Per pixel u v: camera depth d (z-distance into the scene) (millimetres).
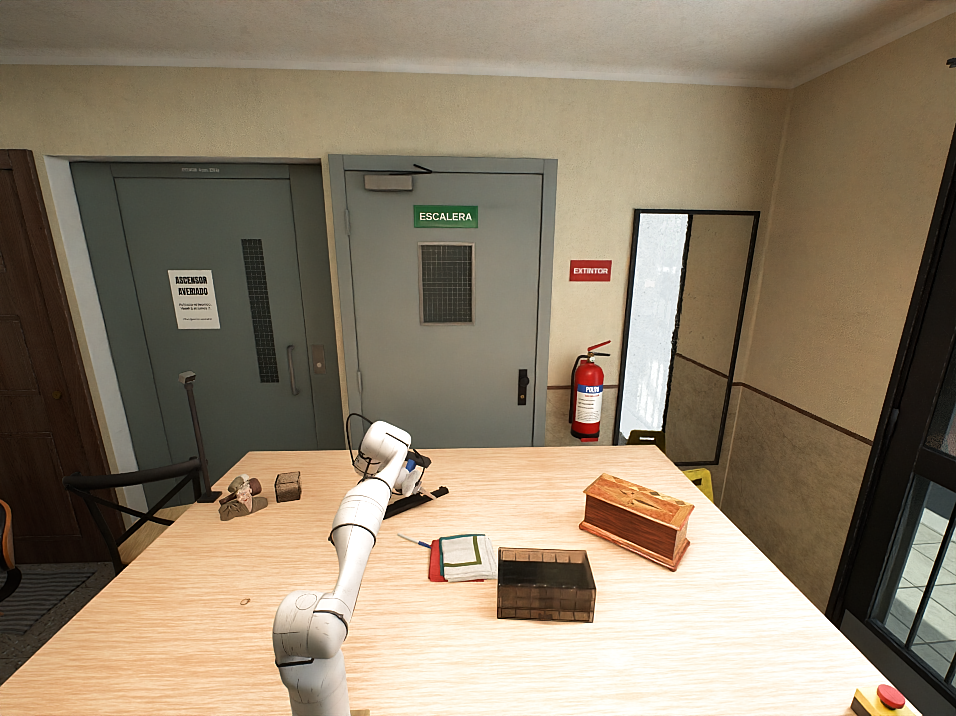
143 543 1808
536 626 1015
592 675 895
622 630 1004
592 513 1346
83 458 2131
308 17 1460
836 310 1731
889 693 775
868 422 1600
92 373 2037
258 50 1701
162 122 1783
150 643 957
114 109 1756
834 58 1694
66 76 1711
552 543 1308
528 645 965
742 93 1924
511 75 1837
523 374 2173
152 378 2185
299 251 2077
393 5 1390
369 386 2134
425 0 1361
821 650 949
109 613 1035
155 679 875
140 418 2236
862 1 1326
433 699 845
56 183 1843
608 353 2209
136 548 1778
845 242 1684
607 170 1970
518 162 1902
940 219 1335
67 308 1937
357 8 1407
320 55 1738
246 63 1748
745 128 1966
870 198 1577
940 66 1330
